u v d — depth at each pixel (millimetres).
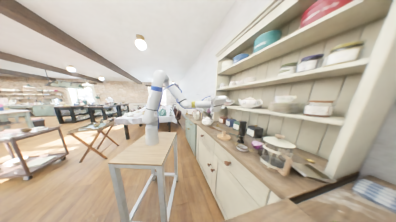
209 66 1772
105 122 1640
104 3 1087
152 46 1977
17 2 1068
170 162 1370
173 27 1450
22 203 831
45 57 2514
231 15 1130
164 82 623
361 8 307
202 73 2138
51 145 1862
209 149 883
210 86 1769
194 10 1171
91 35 1637
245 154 522
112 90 5856
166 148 638
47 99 5194
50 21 1341
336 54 343
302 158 488
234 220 238
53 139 2136
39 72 3955
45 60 2711
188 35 1632
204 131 987
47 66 3033
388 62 264
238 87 870
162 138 799
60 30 1494
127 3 1086
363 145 352
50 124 3377
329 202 280
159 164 483
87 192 929
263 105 785
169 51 2184
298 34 430
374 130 346
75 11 1187
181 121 3862
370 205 272
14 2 1047
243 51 963
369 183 336
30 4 1100
